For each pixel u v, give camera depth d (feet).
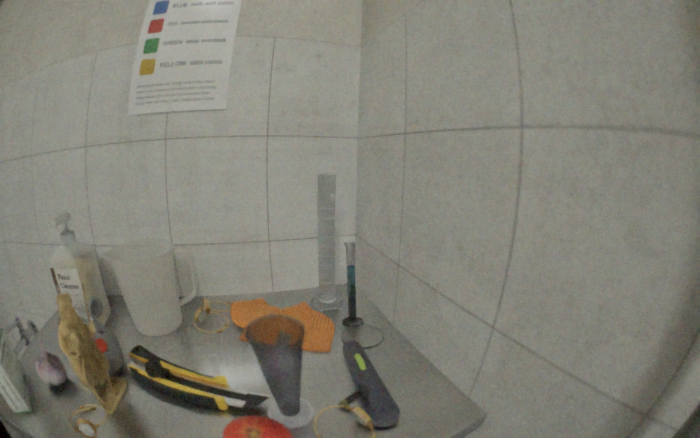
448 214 1.033
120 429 0.399
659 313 0.288
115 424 0.405
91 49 0.936
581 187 0.531
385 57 1.419
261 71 1.501
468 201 0.930
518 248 0.727
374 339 1.291
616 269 0.426
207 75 1.362
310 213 1.775
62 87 0.875
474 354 0.865
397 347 1.222
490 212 0.835
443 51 0.979
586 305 0.494
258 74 1.498
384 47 1.421
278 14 1.462
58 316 0.522
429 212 1.145
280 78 1.557
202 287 1.542
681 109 0.240
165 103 1.282
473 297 0.899
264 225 1.665
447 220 1.039
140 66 1.153
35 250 0.876
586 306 0.493
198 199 1.472
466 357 0.903
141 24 1.082
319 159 1.745
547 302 0.613
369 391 0.835
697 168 0.221
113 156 1.182
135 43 1.100
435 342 1.092
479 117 0.853
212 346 1.077
